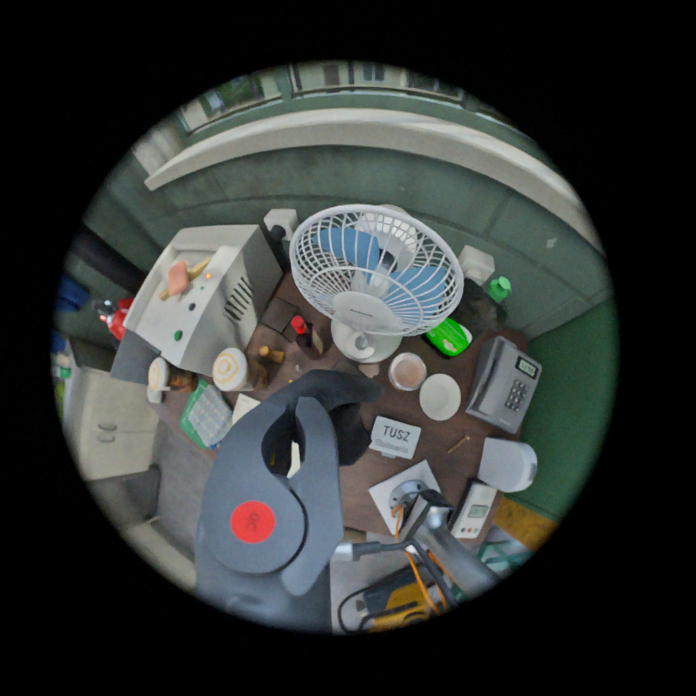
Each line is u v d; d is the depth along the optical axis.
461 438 0.380
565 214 0.114
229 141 0.192
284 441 0.128
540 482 0.230
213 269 0.345
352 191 0.285
